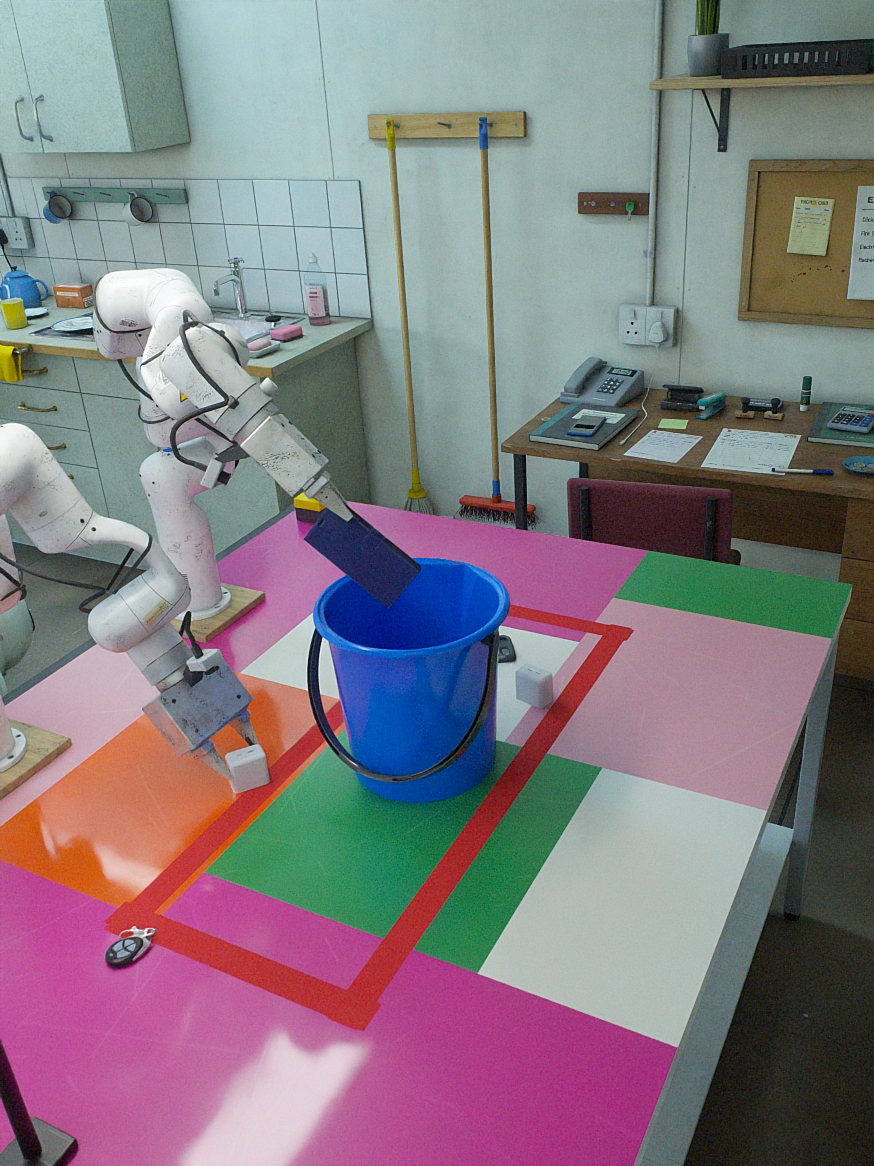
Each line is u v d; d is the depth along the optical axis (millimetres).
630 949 1240
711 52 2675
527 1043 1134
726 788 1484
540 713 1668
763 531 3308
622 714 1653
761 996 2172
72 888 1382
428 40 3169
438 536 2263
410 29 3179
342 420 3783
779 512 3256
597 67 2984
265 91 3492
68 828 1488
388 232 3516
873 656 2759
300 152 3533
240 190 3697
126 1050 1156
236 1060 1136
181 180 3792
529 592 2020
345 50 3303
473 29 3094
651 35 2884
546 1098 1076
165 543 1914
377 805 1494
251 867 1398
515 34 3046
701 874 1340
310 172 3550
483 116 3177
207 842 1446
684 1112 1706
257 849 1428
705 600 1954
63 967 1265
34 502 1318
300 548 2249
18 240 4242
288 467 1284
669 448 2858
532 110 3121
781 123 2834
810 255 2936
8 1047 1168
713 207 3009
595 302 3295
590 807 1465
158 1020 1188
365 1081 1105
